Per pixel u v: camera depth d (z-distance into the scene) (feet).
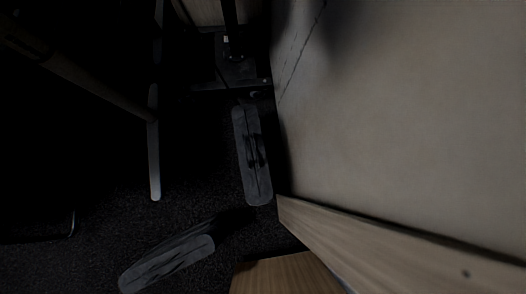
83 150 2.652
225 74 2.605
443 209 0.522
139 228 2.509
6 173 2.388
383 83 0.730
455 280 0.437
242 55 2.642
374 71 0.772
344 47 0.972
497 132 0.374
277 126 3.055
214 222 2.142
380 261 0.726
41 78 2.824
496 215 0.385
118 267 2.362
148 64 3.076
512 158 0.350
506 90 0.349
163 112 2.916
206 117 2.970
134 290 1.527
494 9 0.344
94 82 1.560
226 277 2.491
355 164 1.004
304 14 1.459
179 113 2.939
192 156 2.814
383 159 0.781
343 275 1.024
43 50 1.109
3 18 0.868
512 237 0.354
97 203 2.514
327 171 1.380
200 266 2.488
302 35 1.568
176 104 2.967
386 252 0.692
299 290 1.606
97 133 2.732
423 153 0.582
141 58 3.089
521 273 0.308
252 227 2.679
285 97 2.438
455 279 0.437
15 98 2.700
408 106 0.623
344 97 1.043
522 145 0.331
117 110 2.845
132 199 2.584
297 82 1.869
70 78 1.376
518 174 0.341
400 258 0.624
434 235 0.555
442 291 0.471
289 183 2.716
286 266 2.108
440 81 0.496
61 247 2.324
